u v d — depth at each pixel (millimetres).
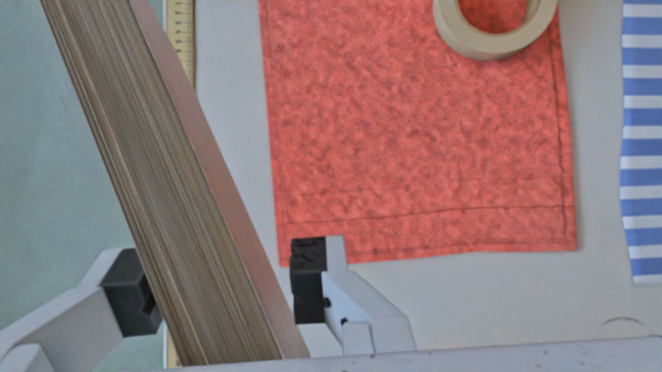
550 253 422
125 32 113
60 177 1219
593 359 66
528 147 419
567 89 421
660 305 417
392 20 425
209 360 97
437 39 423
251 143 436
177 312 99
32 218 1223
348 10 427
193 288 100
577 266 421
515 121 420
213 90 438
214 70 438
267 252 435
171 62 161
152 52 112
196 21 438
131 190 104
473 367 65
